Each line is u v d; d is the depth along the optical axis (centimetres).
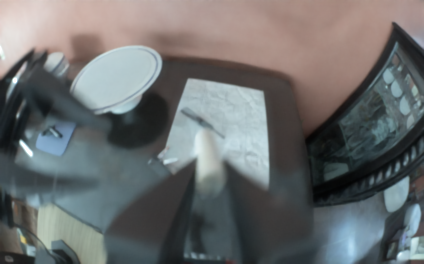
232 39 54.2
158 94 47.9
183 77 53.0
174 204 5.2
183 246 6.4
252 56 59.6
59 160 32.4
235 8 43.0
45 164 30.5
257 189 6.3
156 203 5.1
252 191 6.2
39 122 37.5
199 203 32.4
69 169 31.8
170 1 42.1
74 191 5.9
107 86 33.6
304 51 52.0
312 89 68.2
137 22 49.2
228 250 27.3
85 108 7.4
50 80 5.8
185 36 55.0
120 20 47.5
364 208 114.6
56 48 53.0
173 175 7.4
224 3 41.9
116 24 48.9
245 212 5.4
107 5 40.1
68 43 52.6
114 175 33.3
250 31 50.0
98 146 36.6
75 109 7.0
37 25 30.1
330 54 49.0
